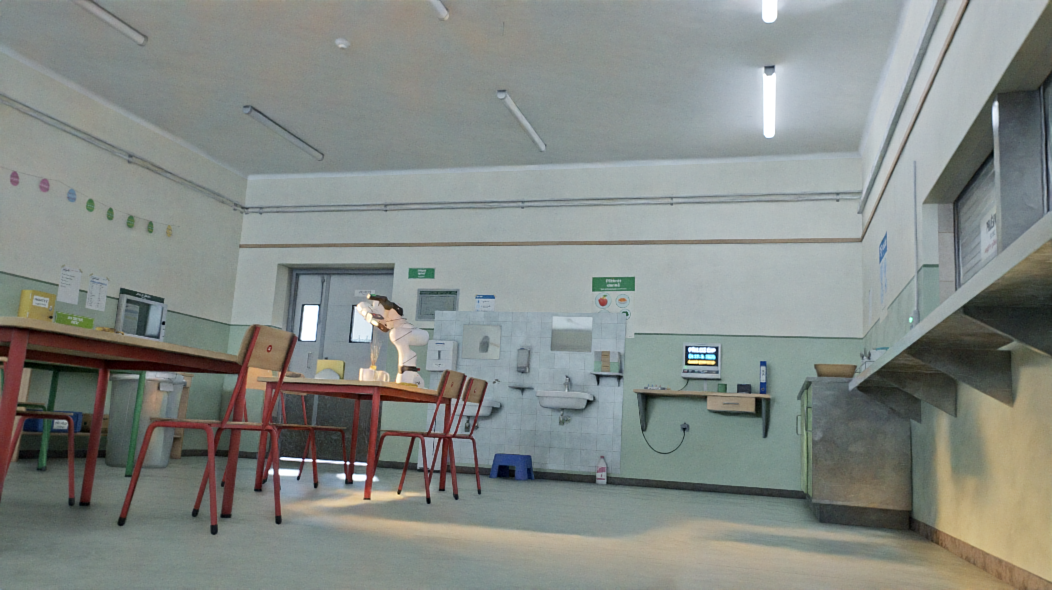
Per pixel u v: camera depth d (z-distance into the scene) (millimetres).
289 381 4678
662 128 7228
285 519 3377
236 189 9156
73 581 1935
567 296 8074
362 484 5693
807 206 7593
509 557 2670
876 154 6472
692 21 5392
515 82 6466
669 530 3821
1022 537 2675
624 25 5491
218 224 8865
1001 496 2913
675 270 7825
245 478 5659
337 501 4306
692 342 7664
